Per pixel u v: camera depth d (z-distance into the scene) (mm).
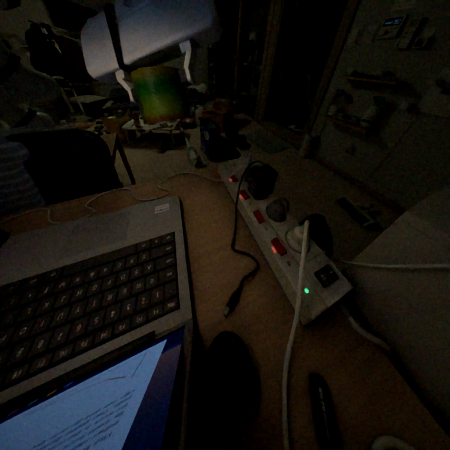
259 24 4211
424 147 978
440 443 140
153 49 182
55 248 260
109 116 1817
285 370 165
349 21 1211
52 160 359
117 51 190
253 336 191
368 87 1187
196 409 151
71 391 124
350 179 1418
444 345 168
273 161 1691
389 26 1015
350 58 1263
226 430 143
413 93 982
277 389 161
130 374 113
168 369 101
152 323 189
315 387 158
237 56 2971
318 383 160
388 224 1066
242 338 190
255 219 284
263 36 4159
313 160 1718
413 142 1019
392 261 198
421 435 142
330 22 2030
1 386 152
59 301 203
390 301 208
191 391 159
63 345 173
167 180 428
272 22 1968
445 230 157
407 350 199
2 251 255
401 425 146
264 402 155
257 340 189
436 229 158
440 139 915
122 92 2849
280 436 141
